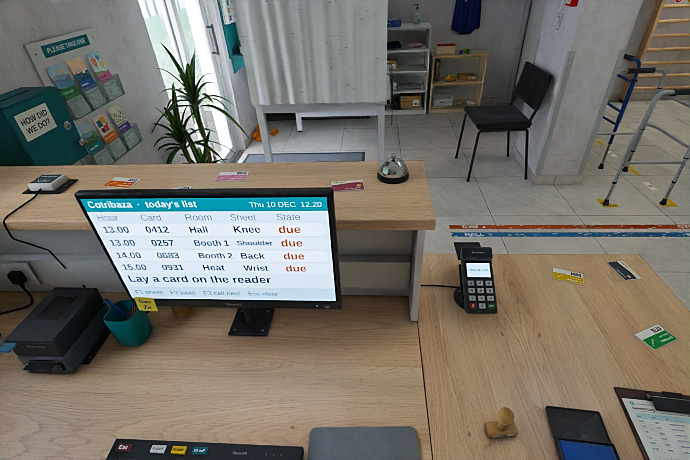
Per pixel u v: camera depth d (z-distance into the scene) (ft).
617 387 2.885
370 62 8.474
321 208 2.514
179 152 8.661
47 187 3.406
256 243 2.725
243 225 2.637
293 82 8.849
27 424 2.876
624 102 9.672
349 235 3.390
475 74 15.023
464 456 2.554
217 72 11.304
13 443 2.764
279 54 8.551
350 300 3.760
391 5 13.880
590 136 9.384
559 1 8.817
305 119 15.134
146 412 2.910
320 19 8.044
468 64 14.825
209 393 3.015
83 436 2.782
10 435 2.813
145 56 7.385
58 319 3.163
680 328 3.310
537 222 8.811
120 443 2.649
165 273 2.959
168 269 2.931
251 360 3.247
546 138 9.480
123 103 6.742
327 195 2.455
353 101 9.005
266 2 7.946
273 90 9.035
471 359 3.156
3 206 3.269
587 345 3.214
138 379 3.147
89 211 2.650
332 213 2.537
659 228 8.415
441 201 9.744
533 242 8.223
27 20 4.886
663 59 14.355
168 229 2.700
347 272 3.502
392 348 3.280
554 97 9.065
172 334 3.516
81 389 3.096
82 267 3.680
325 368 3.150
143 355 3.340
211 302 3.126
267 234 2.670
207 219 2.626
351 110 9.226
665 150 11.506
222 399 2.968
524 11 13.694
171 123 7.603
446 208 9.468
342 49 8.371
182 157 8.795
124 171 3.724
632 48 14.205
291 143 13.276
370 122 14.589
